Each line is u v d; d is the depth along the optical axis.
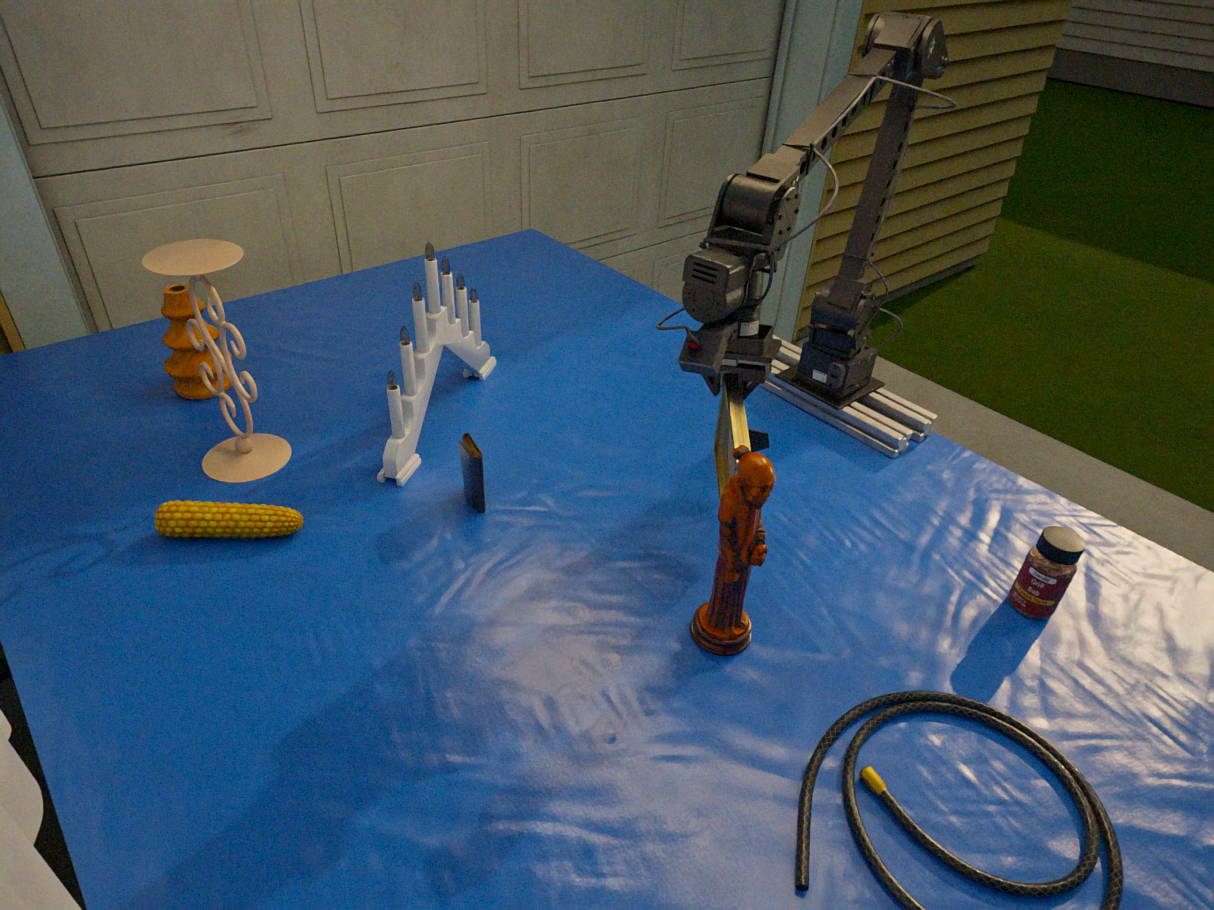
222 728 0.853
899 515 1.196
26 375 1.395
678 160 2.854
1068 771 0.851
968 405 3.186
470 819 0.784
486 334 1.600
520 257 1.927
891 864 0.768
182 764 0.818
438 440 1.297
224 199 1.939
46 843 1.630
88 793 0.789
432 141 2.222
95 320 1.889
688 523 1.158
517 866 0.749
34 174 1.688
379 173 2.159
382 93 2.067
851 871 0.761
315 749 0.837
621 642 0.972
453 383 1.442
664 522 1.158
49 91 1.633
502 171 2.413
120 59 1.682
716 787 0.823
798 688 0.930
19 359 1.437
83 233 1.786
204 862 0.740
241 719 0.863
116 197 1.801
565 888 0.735
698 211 3.056
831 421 1.385
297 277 2.153
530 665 0.938
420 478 1.214
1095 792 0.842
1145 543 1.171
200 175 1.888
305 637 0.956
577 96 2.459
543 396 1.421
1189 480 2.843
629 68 2.531
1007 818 0.813
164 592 1.004
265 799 0.791
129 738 0.839
